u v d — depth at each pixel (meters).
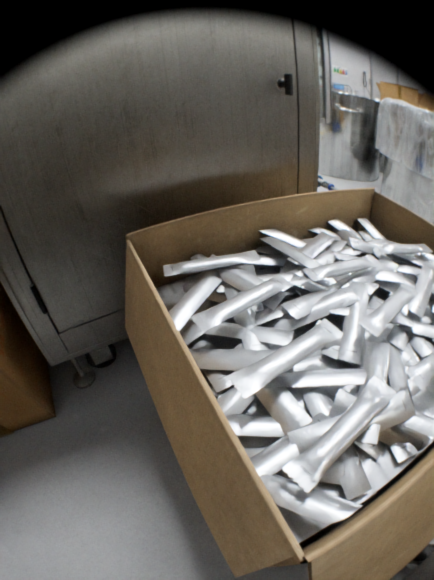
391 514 0.135
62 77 0.235
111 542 0.440
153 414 0.617
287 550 0.135
